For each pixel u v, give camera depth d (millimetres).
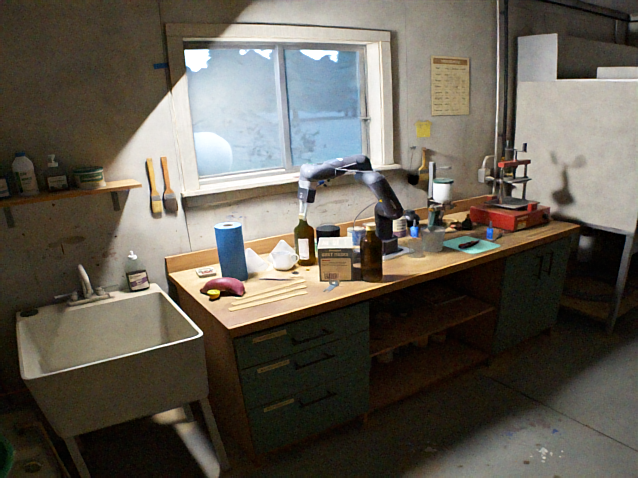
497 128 2859
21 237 1702
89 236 1842
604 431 1931
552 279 2596
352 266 1871
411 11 2311
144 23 1697
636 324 2888
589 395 2210
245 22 1900
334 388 1922
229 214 2140
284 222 2303
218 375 1910
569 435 1935
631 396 2159
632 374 2346
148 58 1750
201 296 1800
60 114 1649
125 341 1916
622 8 3176
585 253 3697
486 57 2683
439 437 2010
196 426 2150
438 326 2233
